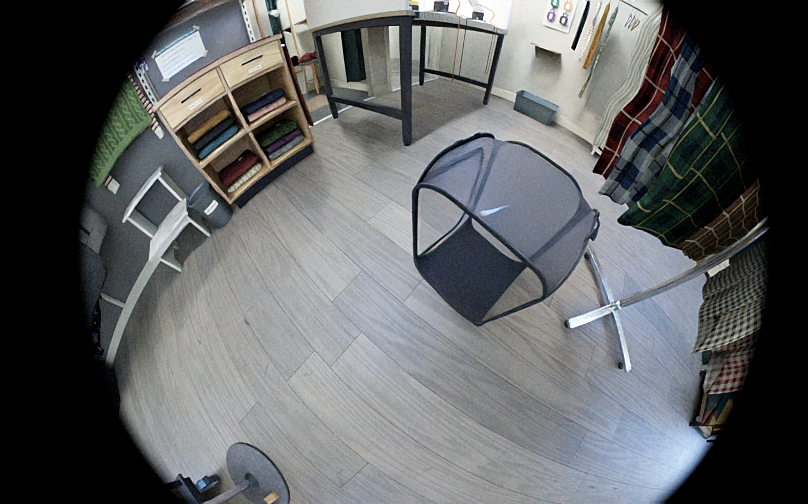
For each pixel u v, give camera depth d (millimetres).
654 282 774
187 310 579
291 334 616
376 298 706
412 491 376
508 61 1458
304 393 521
